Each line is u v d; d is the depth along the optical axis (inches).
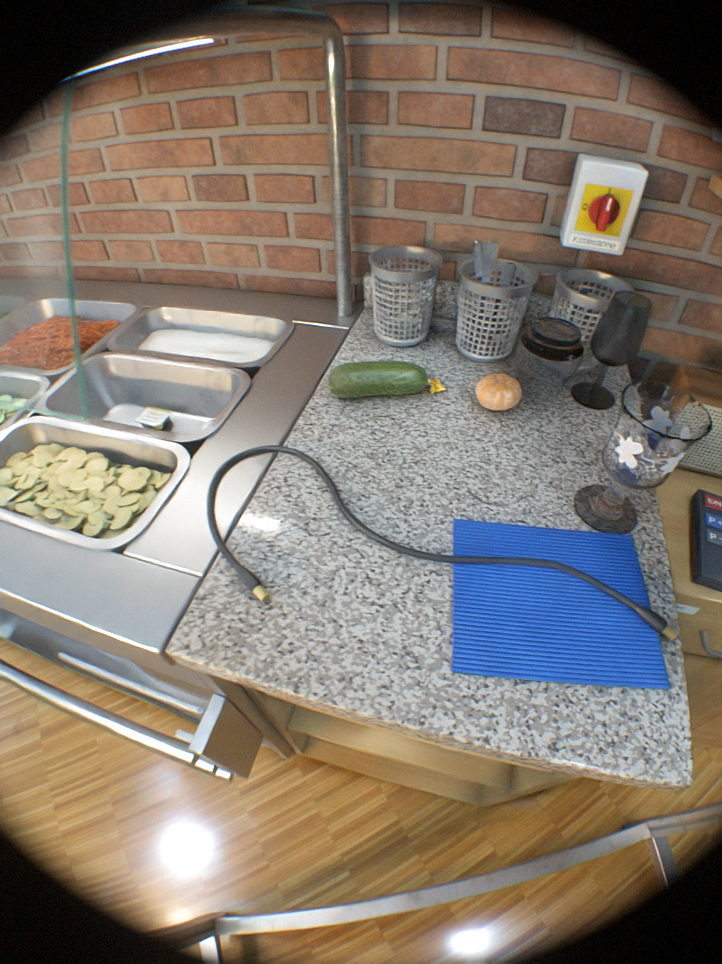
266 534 18.60
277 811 39.64
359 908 30.46
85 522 20.32
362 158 25.47
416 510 19.40
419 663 14.96
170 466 22.90
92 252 35.46
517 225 26.14
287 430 23.10
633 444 15.18
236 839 37.89
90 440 23.40
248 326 31.84
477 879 31.66
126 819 38.51
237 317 31.58
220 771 26.94
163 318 33.08
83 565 17.62
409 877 35.82
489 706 13.95
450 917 33.41
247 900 34.39
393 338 27.85
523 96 20.93
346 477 20.78
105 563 17.70
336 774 41.93
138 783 40.86
